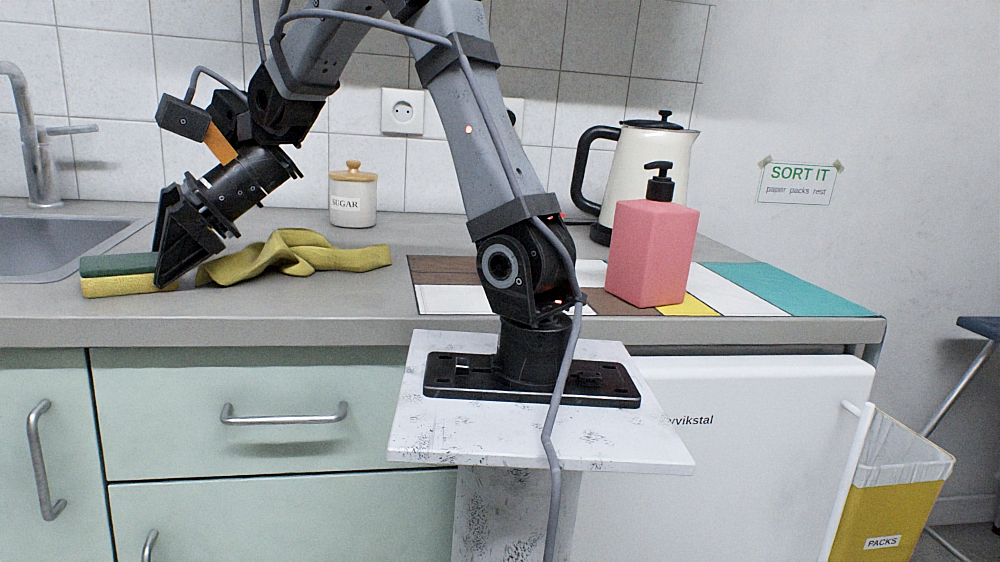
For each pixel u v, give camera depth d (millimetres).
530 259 492
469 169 509
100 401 670
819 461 821
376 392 728
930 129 1413
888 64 1342
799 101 1331
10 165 1085
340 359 707
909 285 1545
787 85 1314
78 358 651
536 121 1232
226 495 735
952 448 1760
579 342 653
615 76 1232
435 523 805
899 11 1308
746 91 1302
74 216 996
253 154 709
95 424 680
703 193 1359
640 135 1033
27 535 705
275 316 658
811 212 1425
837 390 787
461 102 502
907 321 1581
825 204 1424
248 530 756
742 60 1278
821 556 822
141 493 714
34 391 654
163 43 1069
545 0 1162
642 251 756
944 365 1653
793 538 859
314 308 690
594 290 832
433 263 898
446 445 446
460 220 1209
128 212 1060
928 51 1350
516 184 479
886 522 1269
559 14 1175
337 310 689
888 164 1422
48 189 1033
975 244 1542
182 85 1095
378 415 739
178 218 660
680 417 755
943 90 1387
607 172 1294
